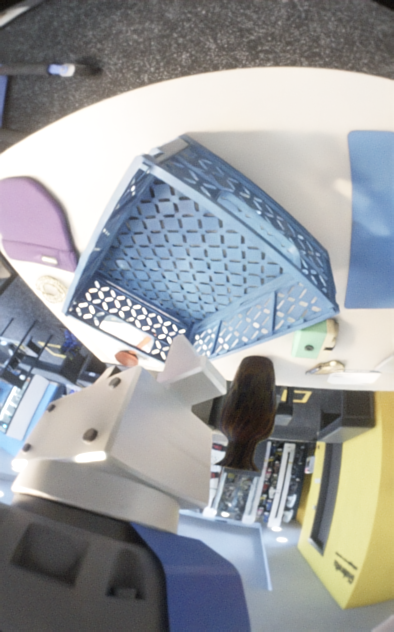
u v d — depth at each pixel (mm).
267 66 458
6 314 2736
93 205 338
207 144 232
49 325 2612
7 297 2301
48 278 515
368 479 1613
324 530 2229
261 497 4537
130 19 300
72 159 269
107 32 350
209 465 100
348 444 2421
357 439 2197
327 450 3276
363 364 539
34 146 249
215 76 157
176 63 496
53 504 51
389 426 1698
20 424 4761
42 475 59
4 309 2615
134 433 75
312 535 2386
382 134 158
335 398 2543
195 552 53
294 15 221
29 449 84
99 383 105
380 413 1820
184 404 114
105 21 293
